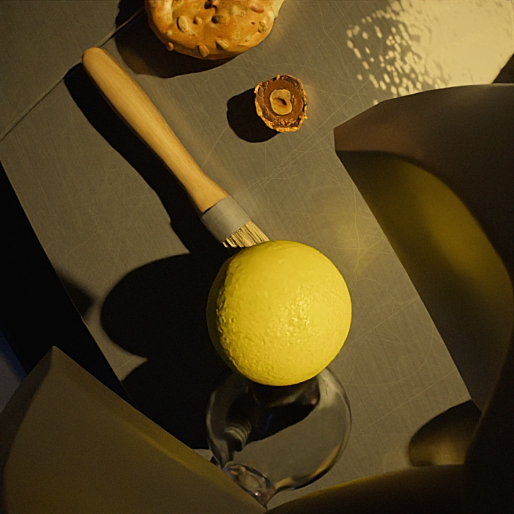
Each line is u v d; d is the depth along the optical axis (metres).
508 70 0.200
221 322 0.204
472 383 0.084
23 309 1.650
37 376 0.073
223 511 0.085
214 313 0.208
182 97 0.262
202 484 0.086
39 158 0.309
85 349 1.603
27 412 0.057
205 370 0.322
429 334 0.262
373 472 0.307
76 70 0.277
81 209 0.311
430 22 0.205
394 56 0.218
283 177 0.259
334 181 0.251
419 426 0.284
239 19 0.210
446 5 0.199
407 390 0.278
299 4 0.223
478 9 0.194
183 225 0.290
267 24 0.221
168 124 0.270
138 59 0.262
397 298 0.261
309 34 0.228
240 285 0.200
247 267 0.204
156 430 0.100
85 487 0.056
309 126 0.245
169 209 0.289
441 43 0.207
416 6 0.205
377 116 0.067
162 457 0.081
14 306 1.664
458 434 0.277
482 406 0.089
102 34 0.263
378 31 0.216
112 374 1.600
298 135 0.249
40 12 0.270
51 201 0.318
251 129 0.256
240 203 0.273
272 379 0.208
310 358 0.201
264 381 0.211
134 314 0.326
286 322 0.195
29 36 0.279
